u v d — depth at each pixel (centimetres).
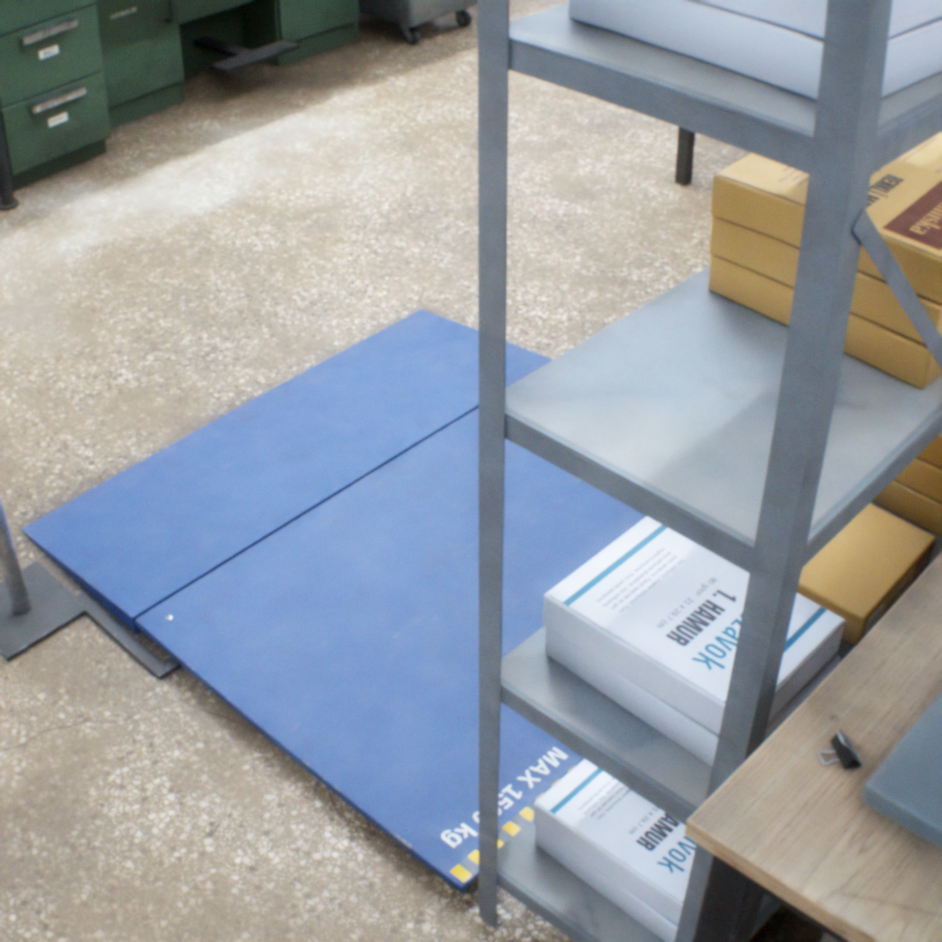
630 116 439.3
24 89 381.5
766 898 178.6
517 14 530.3
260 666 231.1
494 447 138.0
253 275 351.6
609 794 182.0
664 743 151.3
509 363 308.9
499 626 152.8
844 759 103.3
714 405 135.7
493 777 170.5
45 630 242.4
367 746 216.5
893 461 128.1
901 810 96.5
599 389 138.0
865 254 135.8
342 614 241.7
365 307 337.2
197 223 377.4
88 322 334.1
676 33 106.1
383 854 204.1
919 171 146.9
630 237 367.5
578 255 358.8
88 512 270.6
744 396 137.0
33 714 226.6
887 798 97.2
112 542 261.1
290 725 220.1
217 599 244.8
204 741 222.7
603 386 138.5
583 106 446.2
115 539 261.9
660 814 178.9
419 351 316.9
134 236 372.1
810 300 100.4
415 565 252.3
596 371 140.7
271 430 292.1
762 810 100.4
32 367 317.5
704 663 147.1
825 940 162.3
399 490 270.5
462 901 196.8
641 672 150.0
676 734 150.2
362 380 307.4
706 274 157.7
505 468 276.1
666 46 107.6
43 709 227.7
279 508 266.8
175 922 192.6
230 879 199.6
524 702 157.4
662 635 150.8
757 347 144.6
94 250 366.1
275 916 194.2
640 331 147.2
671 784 146.4
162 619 240.4
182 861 202.1
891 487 182.4
